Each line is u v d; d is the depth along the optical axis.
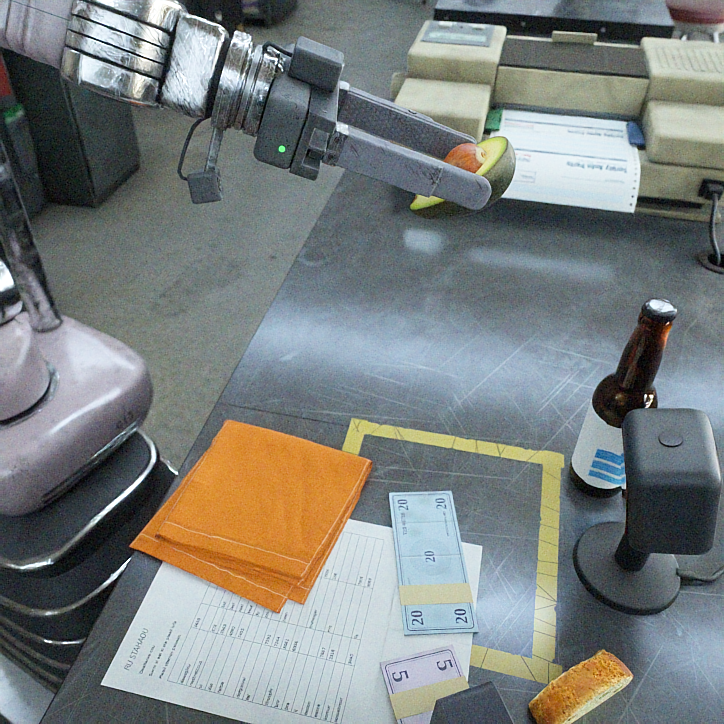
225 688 0.570
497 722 0.482
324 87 0.496
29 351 1.013
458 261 1.066
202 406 2.233
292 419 0.806
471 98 1.177
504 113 1.246
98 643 0.599
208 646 0.597
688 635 0.611
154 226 3.090
